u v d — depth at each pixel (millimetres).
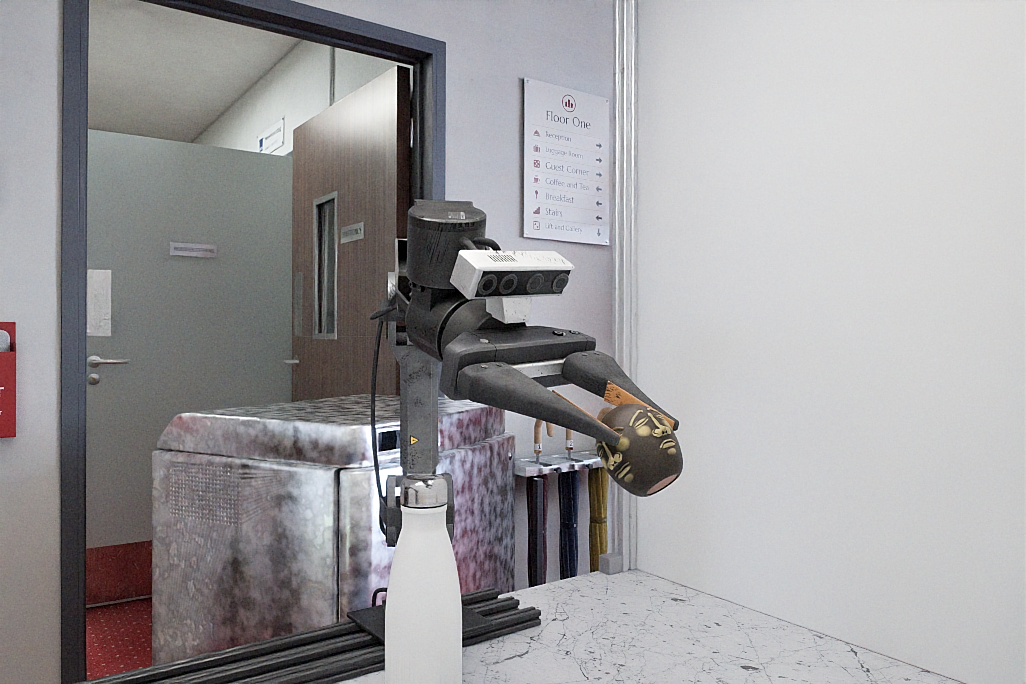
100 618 3028
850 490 930
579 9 2808
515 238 2635
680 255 1157
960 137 827
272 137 3950
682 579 1151
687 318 1145
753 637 950
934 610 847
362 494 1539
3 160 1757
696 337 1131
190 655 1738
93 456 3135
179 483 1754
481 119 2550
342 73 3197
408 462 930
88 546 3125
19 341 1777
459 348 475
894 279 887
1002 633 790
